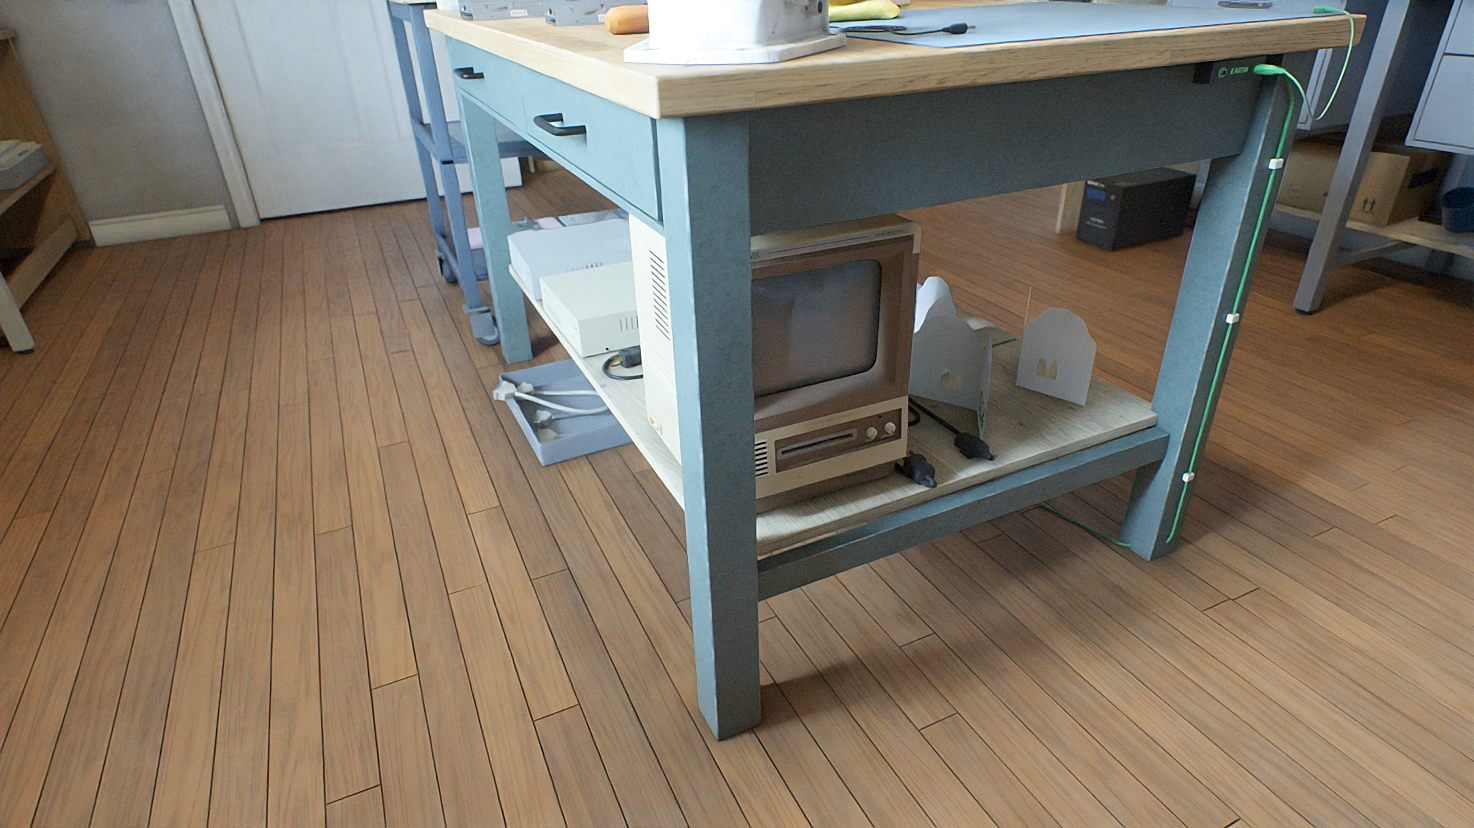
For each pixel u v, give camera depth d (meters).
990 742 0.987
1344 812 0.895
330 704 1.065
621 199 0.841
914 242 0.898
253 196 3.085
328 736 1.020
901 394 0.987
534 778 0.960
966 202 3.120
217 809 0.935
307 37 2.953
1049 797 0.920
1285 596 1.193
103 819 0.928
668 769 0.965
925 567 1.271
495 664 1.118
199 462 1.602
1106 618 1.164
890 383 0.976
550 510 1.430
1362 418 1.632
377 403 1.801
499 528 1.388
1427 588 1.200
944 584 1.236
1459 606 1.166
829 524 0.985
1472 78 1.666
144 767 0.987
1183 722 1.005
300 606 1.230
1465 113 1.690
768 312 0.883
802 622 1.173
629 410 1.240
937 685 1.066
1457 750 0.961
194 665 1.131
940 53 0.699
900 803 0.919
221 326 2.219
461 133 2.095
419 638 1.165
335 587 1.266
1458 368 1.811
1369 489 1.421
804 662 1.106
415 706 1.058
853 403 0.962
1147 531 1.255
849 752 0.979
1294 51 0.890
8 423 1.764
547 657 1.127
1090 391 1.254
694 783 0.948
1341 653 1.095
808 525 0.977
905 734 1.000
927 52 0.695
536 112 1.093
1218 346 1.104
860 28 0.882
